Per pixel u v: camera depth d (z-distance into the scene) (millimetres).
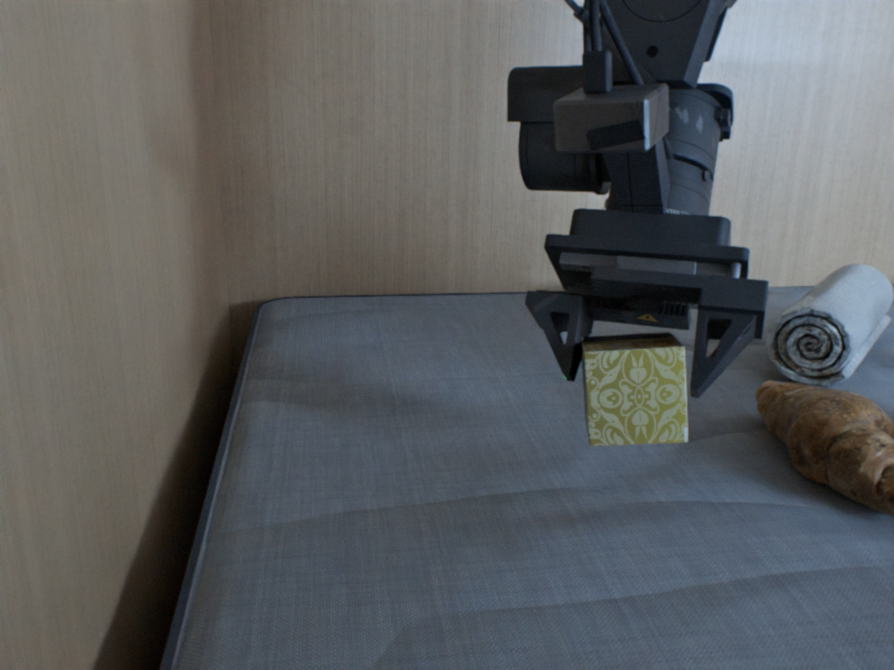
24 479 293
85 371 369
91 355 379
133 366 459
